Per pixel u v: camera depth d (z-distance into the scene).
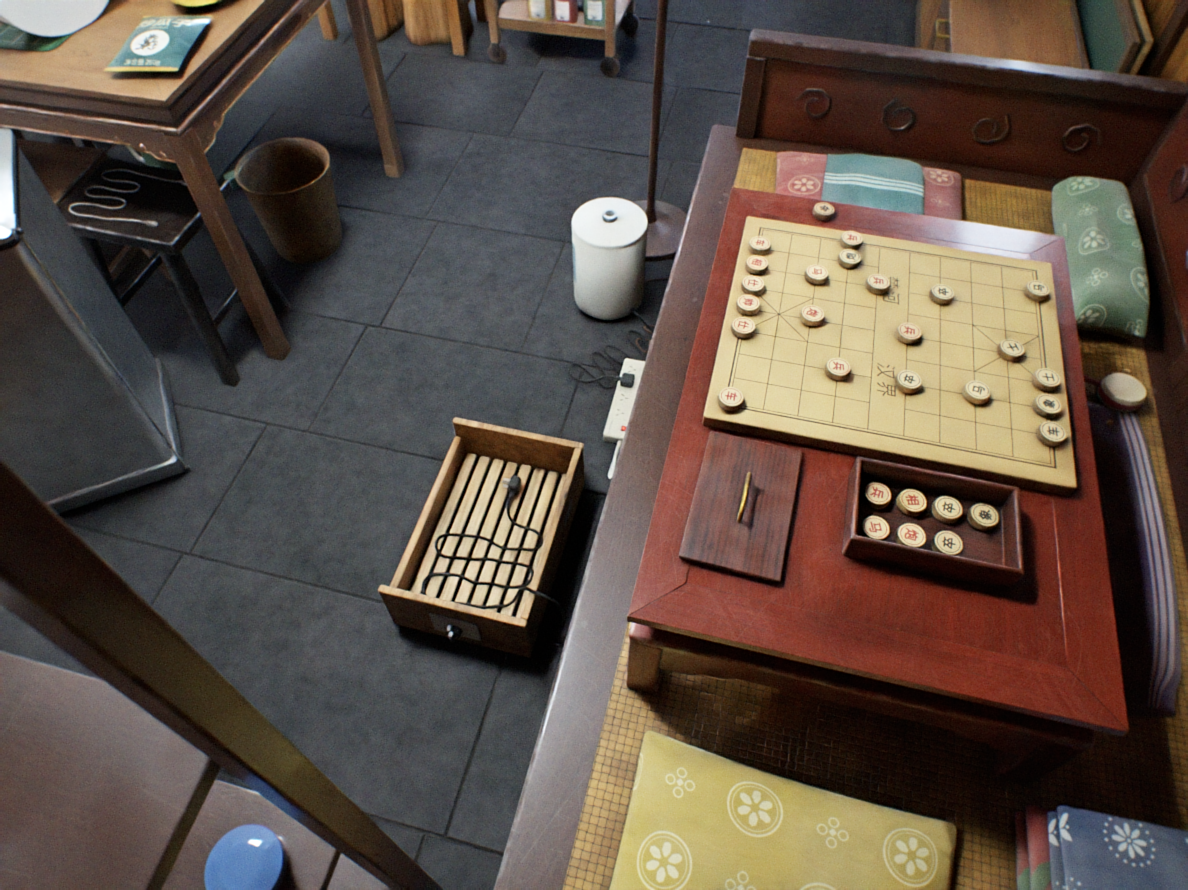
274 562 1.824
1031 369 1.164
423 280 2.356
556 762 1.119
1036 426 1.104
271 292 2.213
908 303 1.246
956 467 1.074
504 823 1.496
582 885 1.027
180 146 1.655
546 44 3.125
